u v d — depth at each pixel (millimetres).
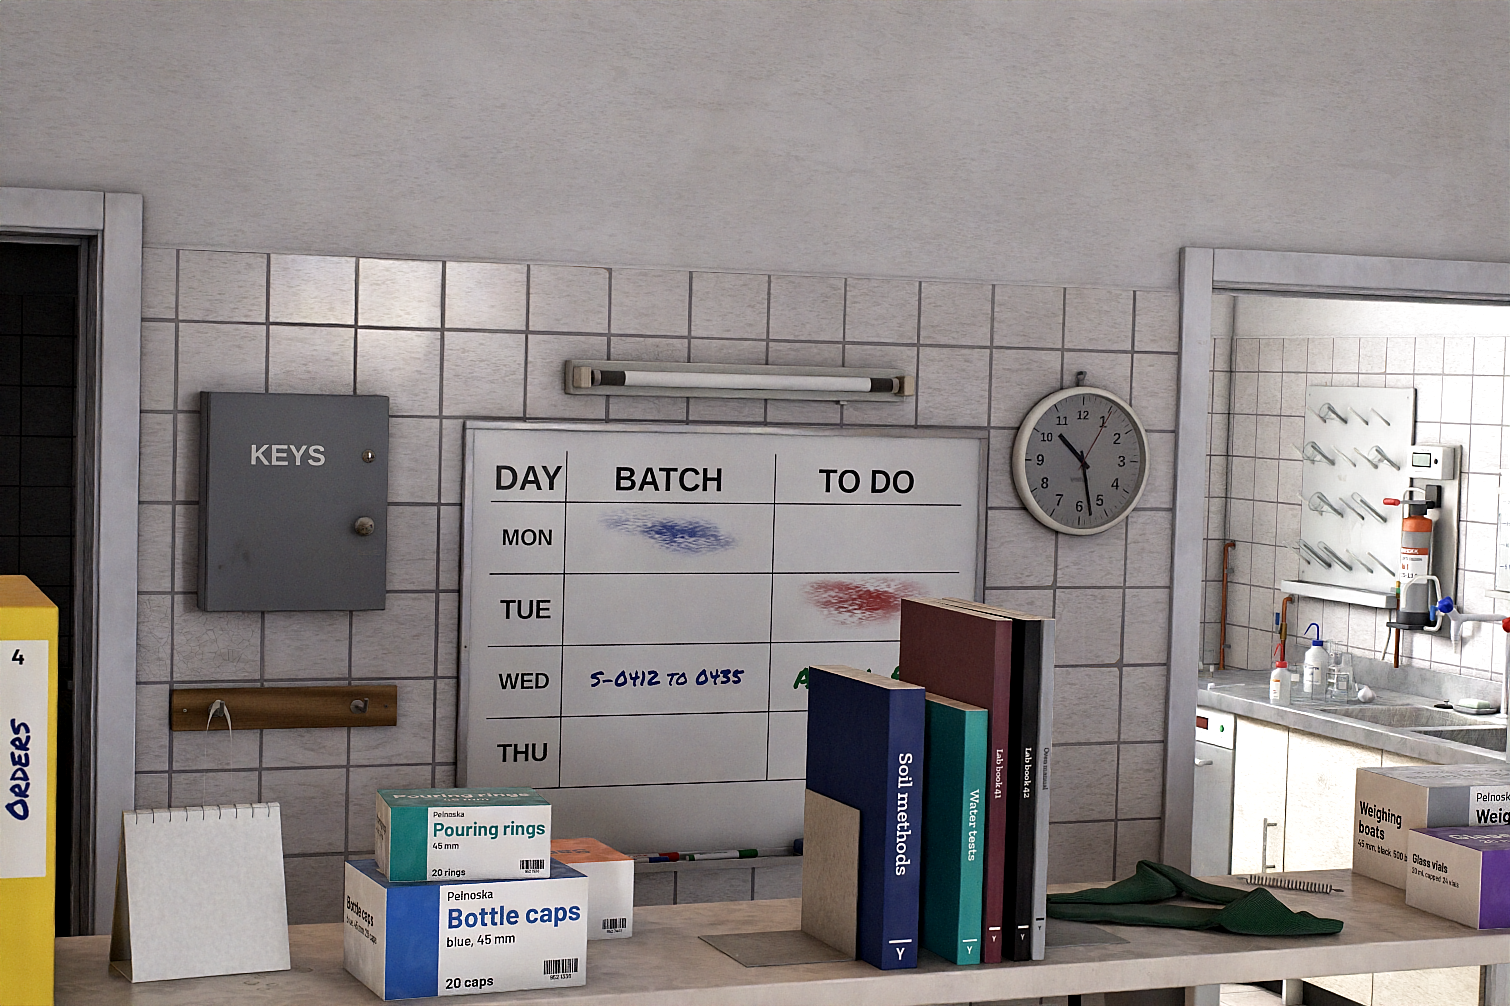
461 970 2034
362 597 4267
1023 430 4768
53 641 1890
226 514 4176
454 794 2093
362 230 4328
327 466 4232
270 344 4275
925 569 4731
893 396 4660
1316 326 8643
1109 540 4883
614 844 4540
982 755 2183
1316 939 2329
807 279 4623
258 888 2106
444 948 2027
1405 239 5098
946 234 4728
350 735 4366
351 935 2094
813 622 4655
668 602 4550
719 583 4583
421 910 2017
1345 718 7468
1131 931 2343
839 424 4665
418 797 2074
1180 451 4911
